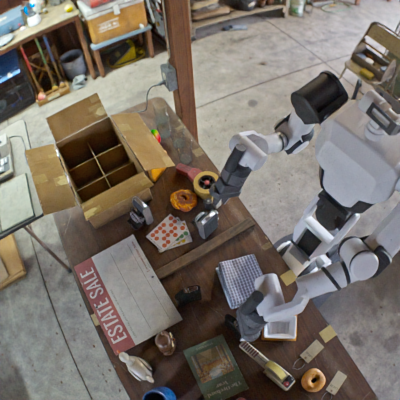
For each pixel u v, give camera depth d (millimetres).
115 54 3180
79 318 1897
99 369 1731
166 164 1342
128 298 1201
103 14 2532
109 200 1170
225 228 1364
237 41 3330
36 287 2002
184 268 1282
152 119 1702
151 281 1234
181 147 1594
